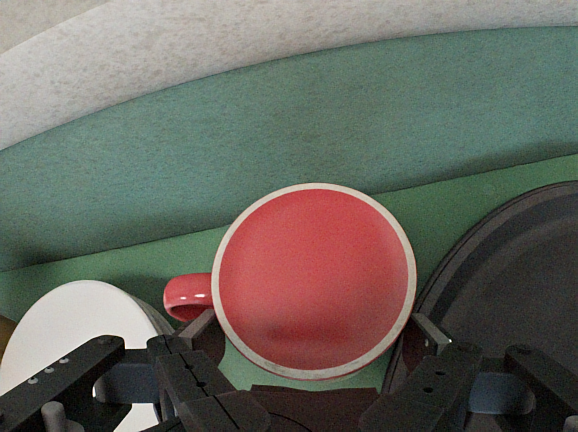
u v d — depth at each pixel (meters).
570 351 0.171
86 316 0.192
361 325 0.117
